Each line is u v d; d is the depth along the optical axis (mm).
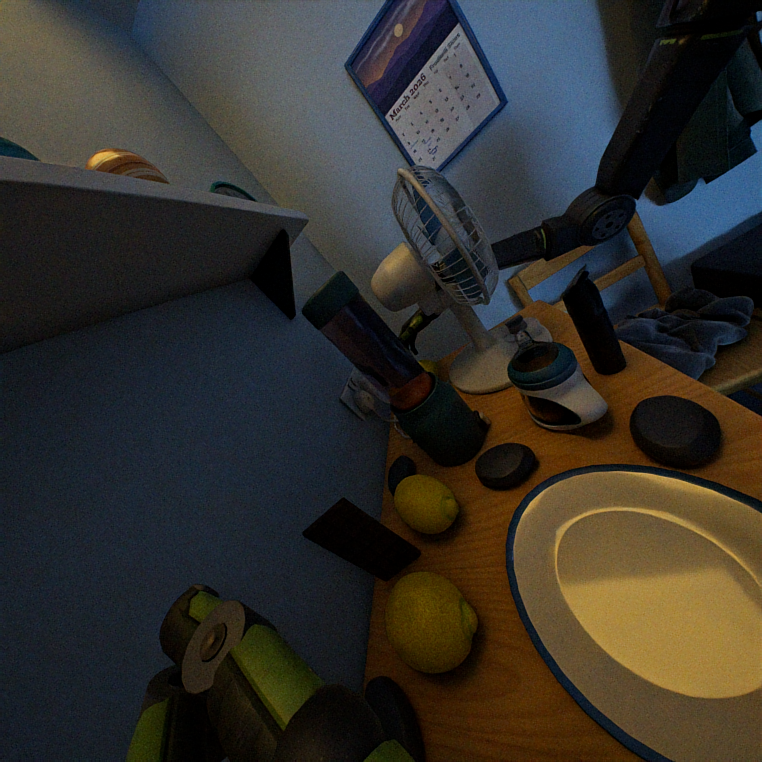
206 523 229
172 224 223
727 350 534
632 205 373
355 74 632
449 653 176
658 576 153
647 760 100
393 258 382
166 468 227
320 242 922
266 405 362
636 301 825
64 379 201
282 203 869
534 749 137
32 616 128
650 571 158
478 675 184
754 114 462
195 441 261
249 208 308
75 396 201
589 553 188
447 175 737
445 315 992
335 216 862
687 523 160
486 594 222
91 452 192
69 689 123
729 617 121
